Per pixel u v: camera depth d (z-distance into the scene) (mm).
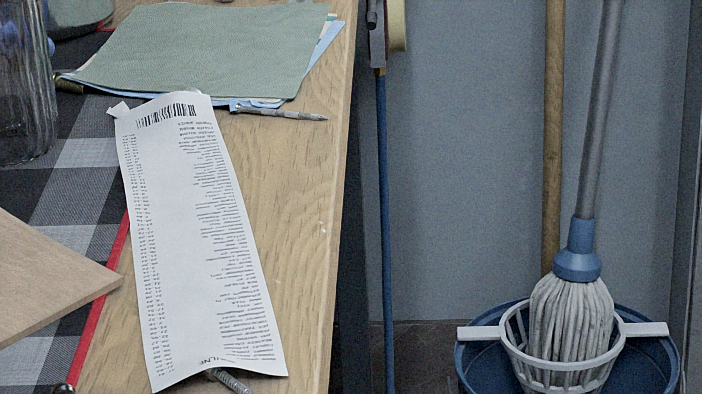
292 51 952
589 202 1706
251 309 683
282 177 802
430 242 1894
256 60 942
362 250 1798
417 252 1902
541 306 1743
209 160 823
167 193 789
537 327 1756
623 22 1733
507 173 1840
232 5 1042
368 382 1898
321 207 769
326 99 890
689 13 1725
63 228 756
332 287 738
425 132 1815
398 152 1830
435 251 1900
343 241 1793
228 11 1023
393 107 1799
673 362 1729
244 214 765
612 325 1798
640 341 1813
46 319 673
